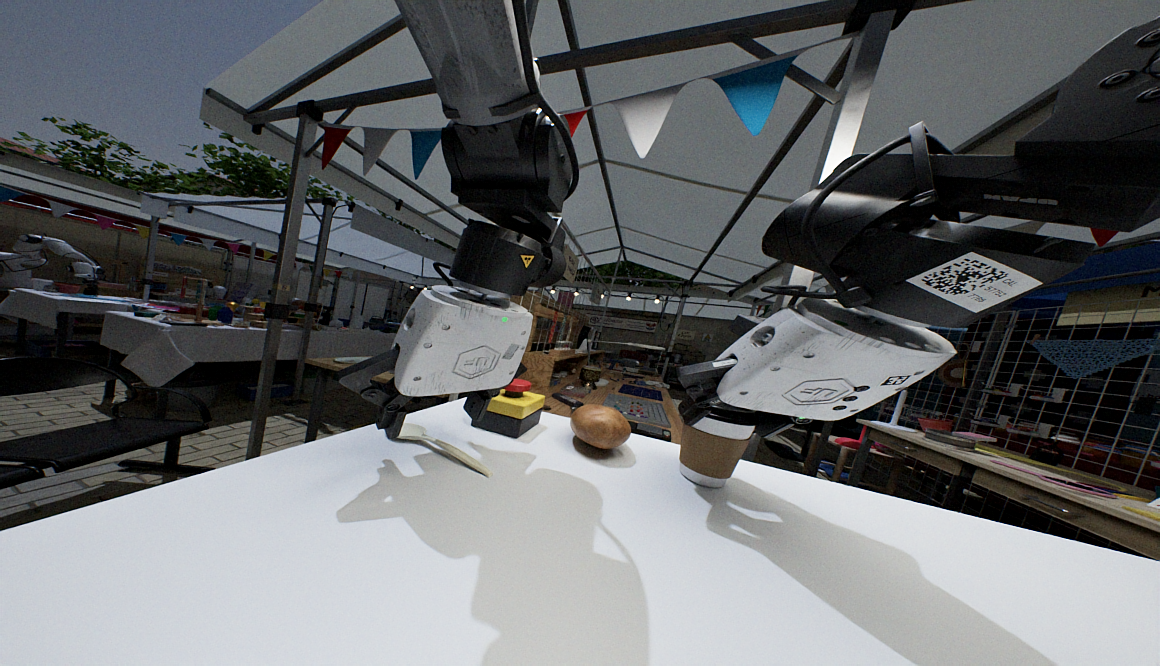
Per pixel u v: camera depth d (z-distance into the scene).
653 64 0.981
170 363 1.477
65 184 2.948
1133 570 0.227
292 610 0.113
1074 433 1.819
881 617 0.149
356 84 1.094
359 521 0.164
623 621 0.127
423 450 0.260
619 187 1.900
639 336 6.222
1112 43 0.093
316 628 0.108
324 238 1.977
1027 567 0.211
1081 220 0.116
